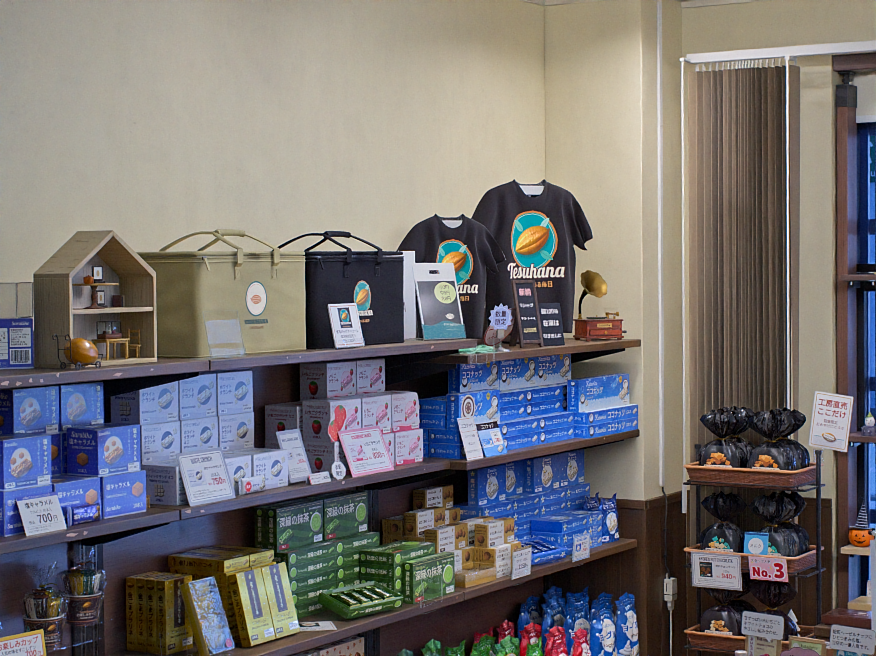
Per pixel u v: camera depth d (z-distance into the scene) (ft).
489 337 18.894
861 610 19.307
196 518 15.697
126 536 14.389
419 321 18.226
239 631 14.920
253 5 16.411
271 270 14.822
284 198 16.828
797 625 19.647
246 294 14.552
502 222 19.323
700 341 20.551
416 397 17.217
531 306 18.729
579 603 20.584
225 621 14.741
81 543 14.475
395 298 16.402
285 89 16.826
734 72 20.236
